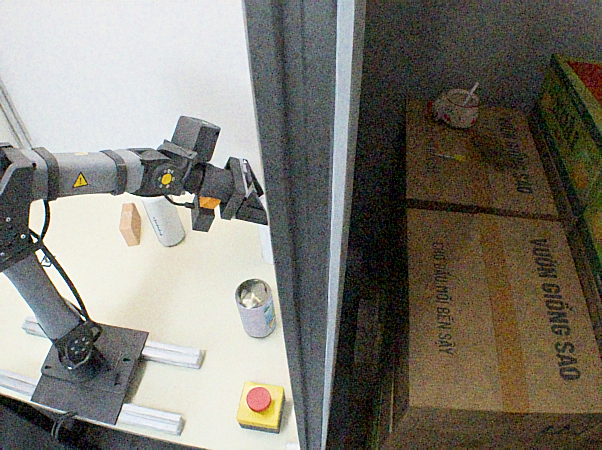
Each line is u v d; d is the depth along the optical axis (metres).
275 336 0.806
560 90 0.996
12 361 0.770
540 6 1.014
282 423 0.693
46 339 0.806
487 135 1.113
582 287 0.825
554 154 1.025
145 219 1.028
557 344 0.698
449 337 0.724
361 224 1.801
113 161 0.561
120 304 0.863
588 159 0.845
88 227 1.017
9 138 0.967
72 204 1.076
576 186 0.896
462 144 1.088
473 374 0.674
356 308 1.823
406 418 0.699
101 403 0.682
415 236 0.883
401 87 1.292
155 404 0.718
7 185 0.425
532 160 1.039
